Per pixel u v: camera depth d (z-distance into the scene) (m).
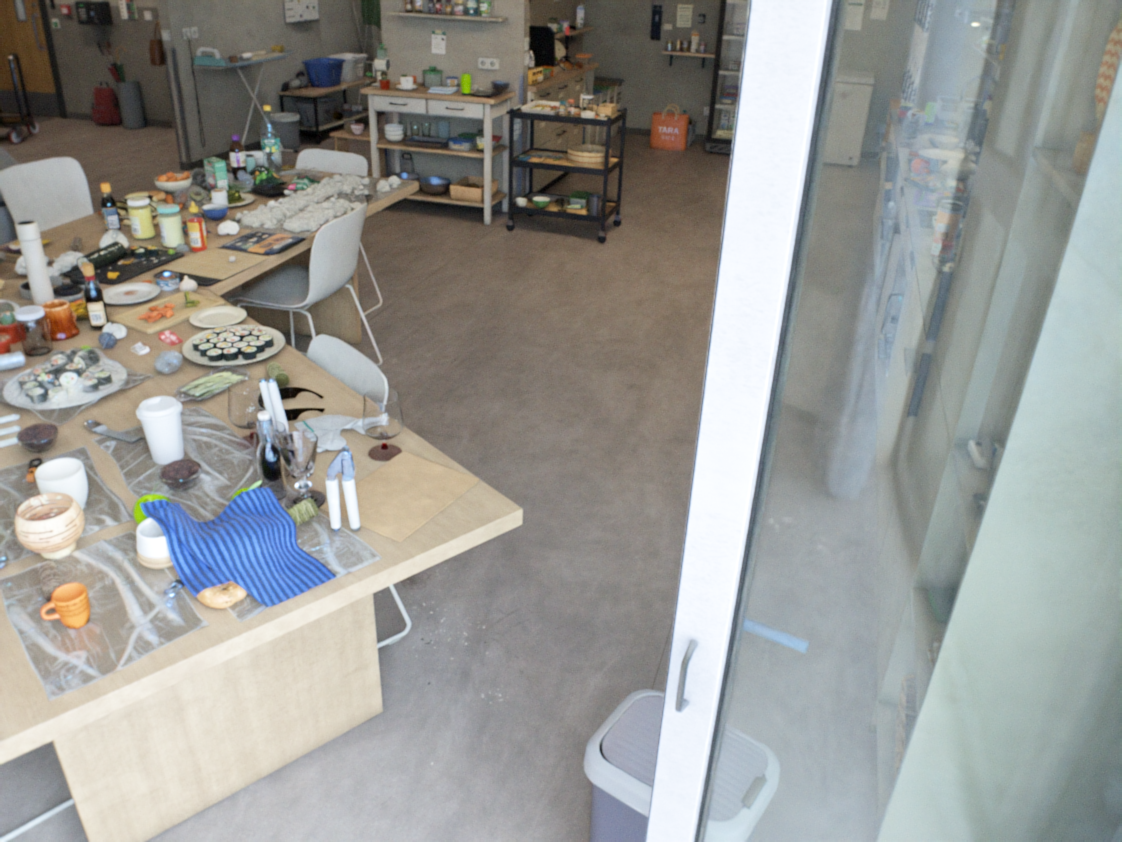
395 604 2.760
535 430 3.770
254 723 2.080
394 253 5.781
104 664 1.452
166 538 1.654
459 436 3.702
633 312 5.010
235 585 1.607
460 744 2.288
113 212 3.479
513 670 2.530
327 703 2.218
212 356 2.458
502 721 2.362
